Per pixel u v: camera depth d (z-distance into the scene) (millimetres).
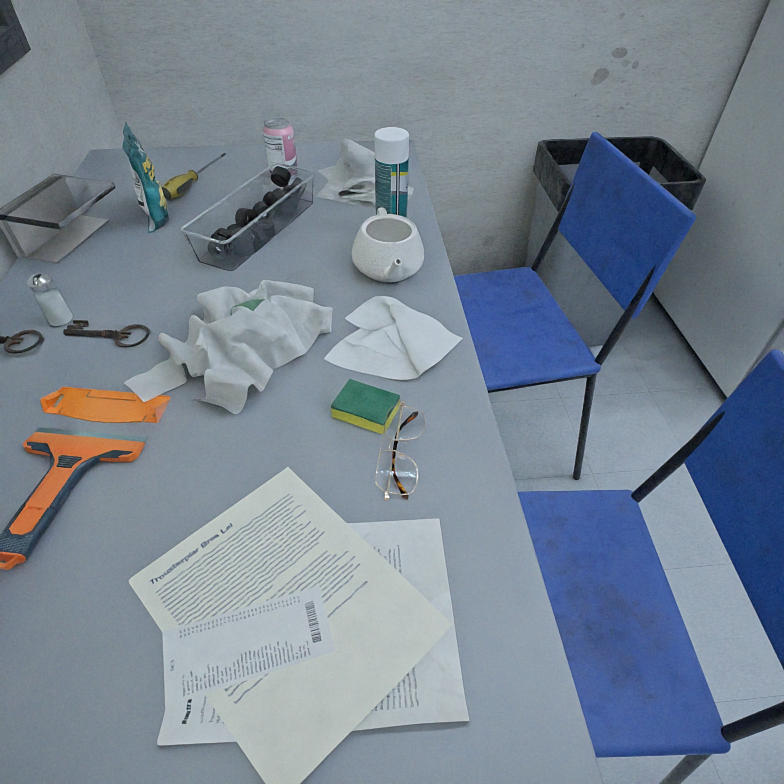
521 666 534
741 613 1315
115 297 932
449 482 680
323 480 680
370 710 501
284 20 1433
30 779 469
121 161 1292
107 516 643
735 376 1706
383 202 1017
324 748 478
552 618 566
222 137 1631
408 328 856
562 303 1800
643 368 1895
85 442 708
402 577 591
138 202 1056
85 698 512
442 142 1704
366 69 1536
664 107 1692
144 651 541
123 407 759
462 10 1455
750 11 1522
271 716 501
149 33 1426
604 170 1213
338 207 1150
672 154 1634
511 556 613
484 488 674
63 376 801
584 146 1701
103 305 917
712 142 1741
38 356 830
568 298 1786
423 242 1059
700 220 1824
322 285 961
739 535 768
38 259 1005
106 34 1418
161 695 514
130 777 470
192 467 692
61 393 776
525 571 601
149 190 1031
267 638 548
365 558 607
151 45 1445
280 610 567
